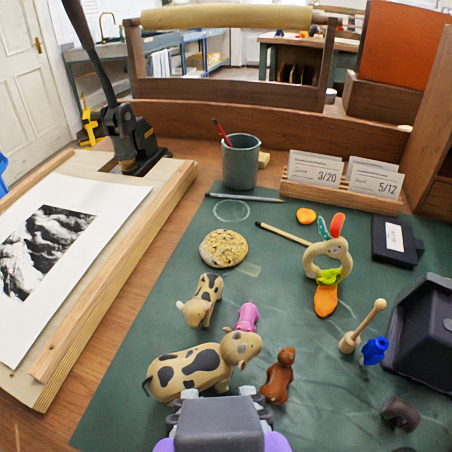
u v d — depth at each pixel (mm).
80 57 2131
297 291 382
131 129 542
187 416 93
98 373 296
